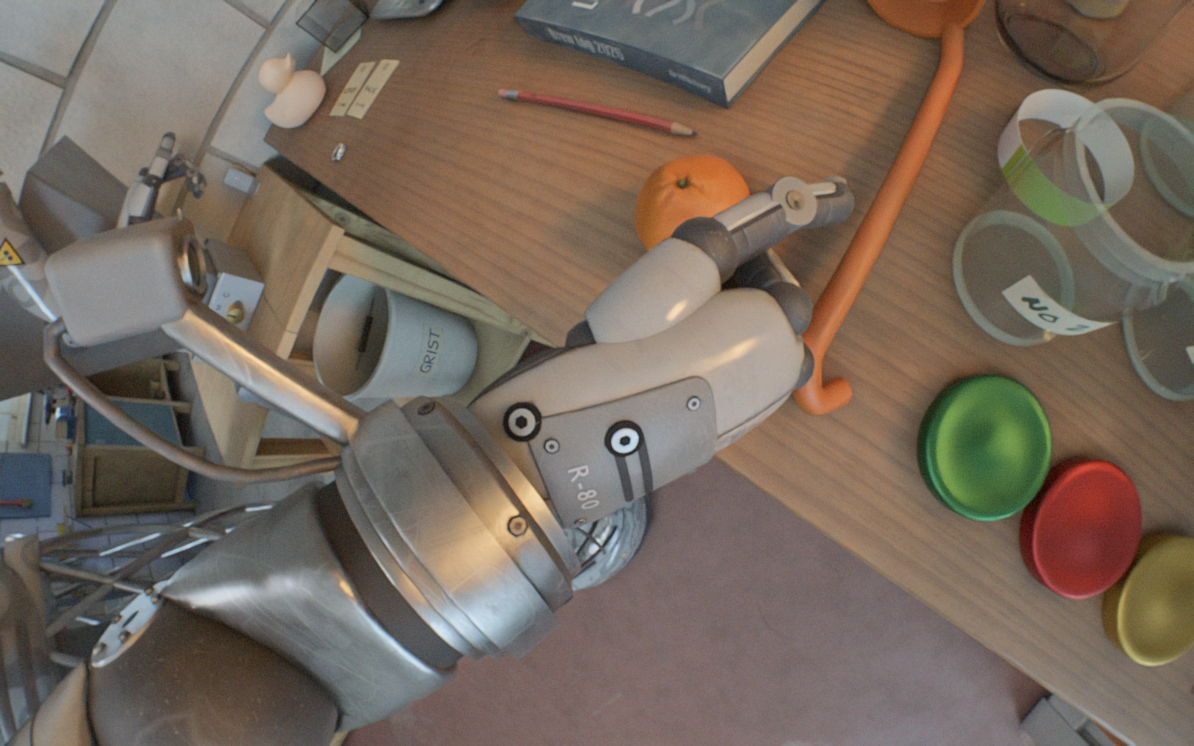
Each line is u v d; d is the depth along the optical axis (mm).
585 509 92
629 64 244
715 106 223
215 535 284
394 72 374
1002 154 149
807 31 203
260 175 542
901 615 745
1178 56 95
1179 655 75
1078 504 116
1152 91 107
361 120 383
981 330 155
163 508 2074
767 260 108
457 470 69
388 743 1301
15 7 163
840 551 829
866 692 740
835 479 177
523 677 1099
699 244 95
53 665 124
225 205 550
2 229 143
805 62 203
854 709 742
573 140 260
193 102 418
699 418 87
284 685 57
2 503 1119
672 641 951
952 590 146
